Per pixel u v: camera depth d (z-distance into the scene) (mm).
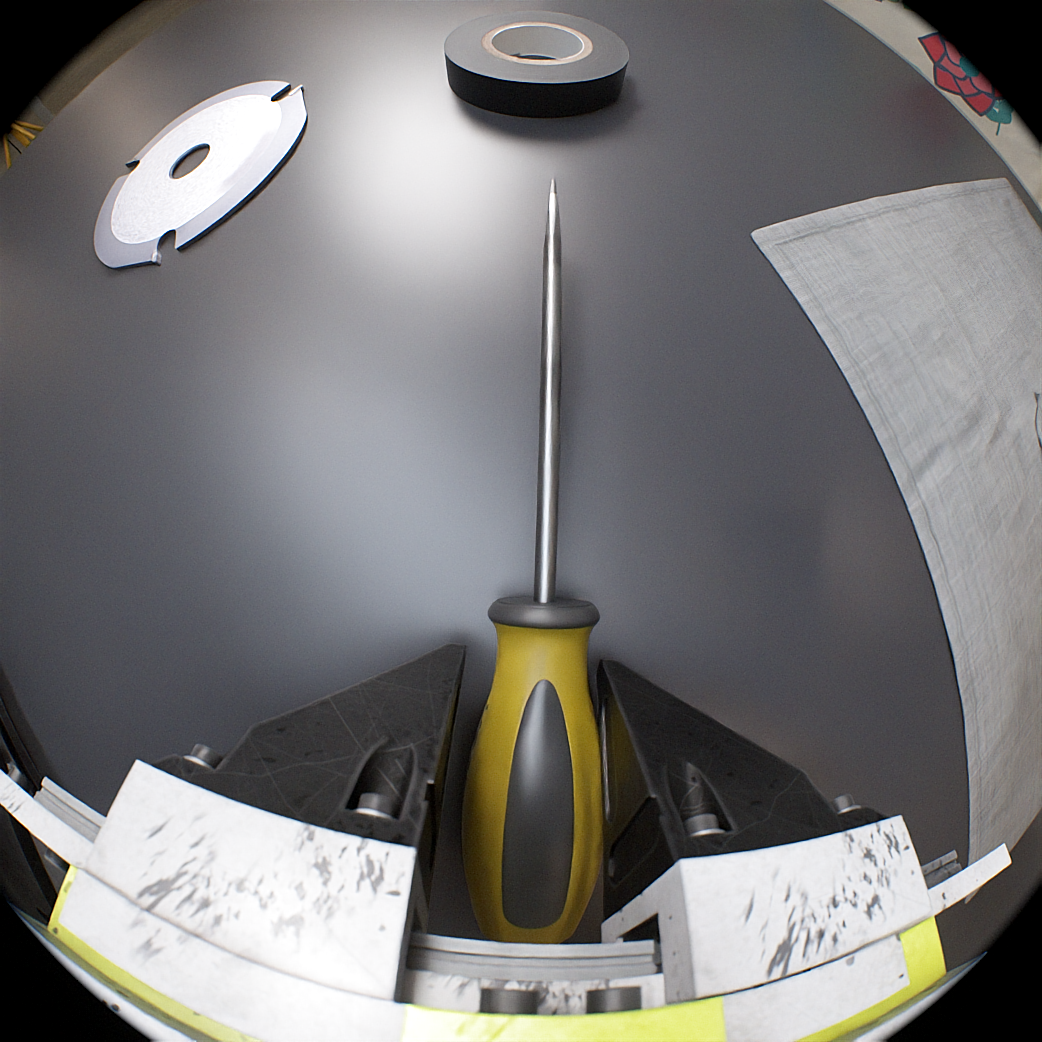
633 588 128
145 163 138
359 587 127
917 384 135
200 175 136
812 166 145
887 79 162
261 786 52
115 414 130
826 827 51
